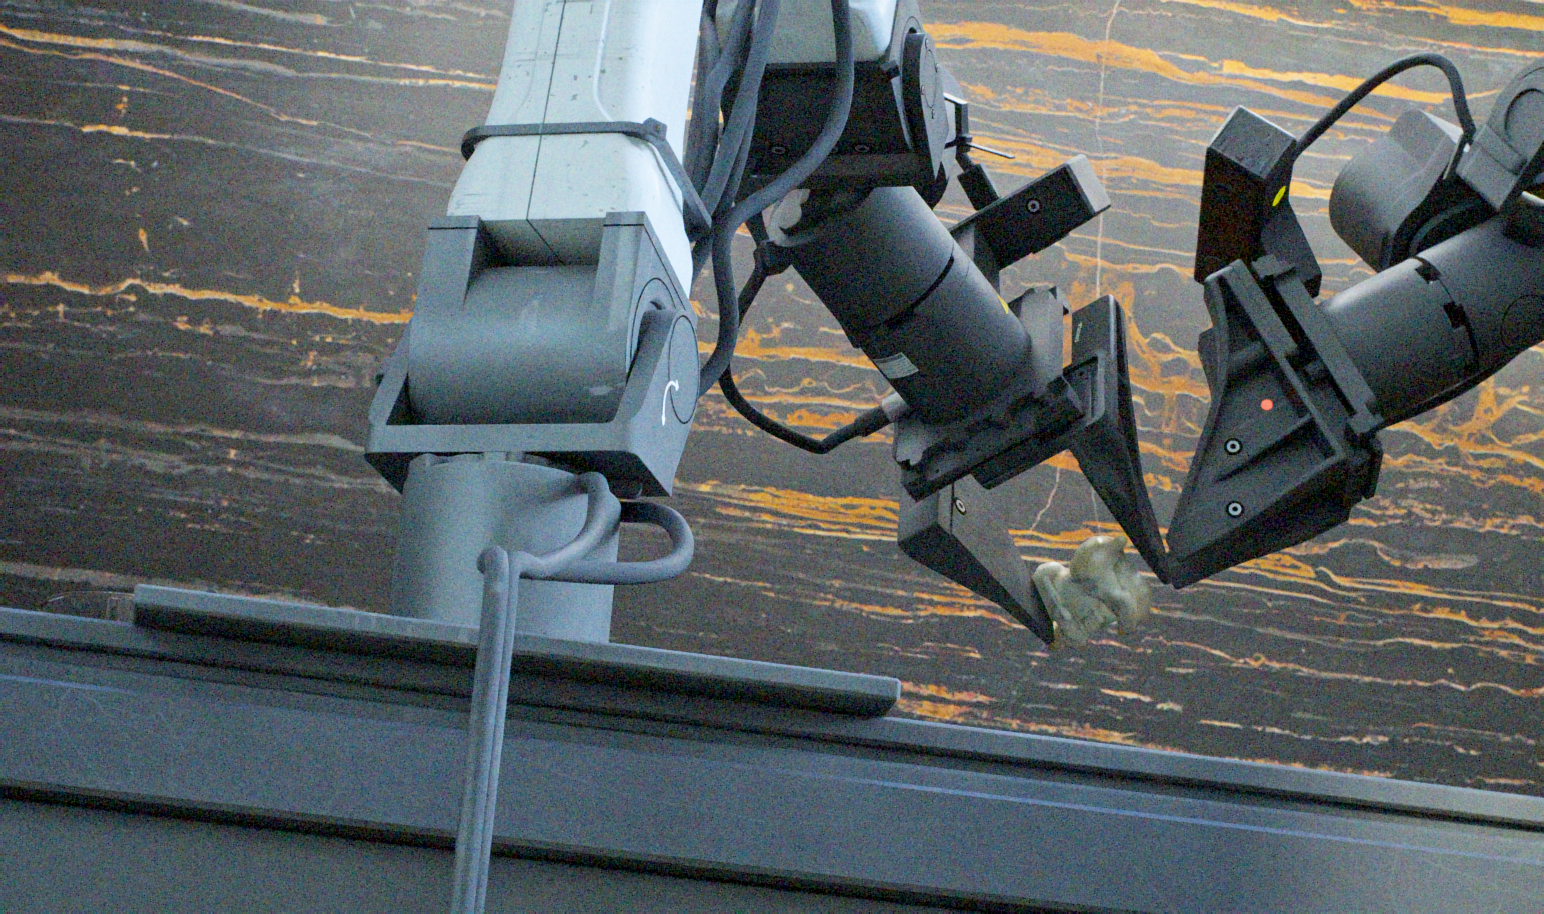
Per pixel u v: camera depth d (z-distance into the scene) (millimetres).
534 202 1078
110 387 1925
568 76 1097
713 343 1990
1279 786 972
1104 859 945
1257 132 1532
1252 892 949
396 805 918
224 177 1973
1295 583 2003
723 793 933
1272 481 1512
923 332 1457
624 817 927
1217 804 968
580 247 1087
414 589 1016
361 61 2008
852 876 932
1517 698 2004
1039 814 946
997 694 1954
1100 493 1469
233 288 1954
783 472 1973
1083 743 967
